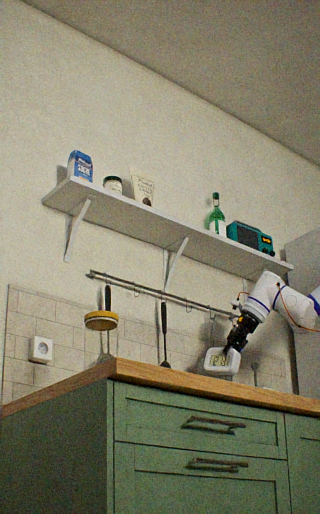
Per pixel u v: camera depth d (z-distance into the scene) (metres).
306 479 1.967
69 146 2.552
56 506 1.627
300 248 3.136
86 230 2.475
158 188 2.821
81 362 2.253
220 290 2.878
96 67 2.805
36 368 2.125
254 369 2.674
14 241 2.240
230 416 1.834
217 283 2.879
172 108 3.067
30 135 2.437
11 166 2.332
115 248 2.544
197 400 1.759
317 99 3.273
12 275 2.191
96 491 1.508
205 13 2.737
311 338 2.954
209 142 3.174
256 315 2.408
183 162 2.991
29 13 2.636
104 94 2.783
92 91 2.740
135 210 2.435
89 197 2.335
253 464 1.823
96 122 2.696
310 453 2.019
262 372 2.874
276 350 3.007
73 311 2.300
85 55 2.783
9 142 2.359
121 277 2.517
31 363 2.118
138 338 2.461
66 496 1.602
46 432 1.749
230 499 1.732
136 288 2.551
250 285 3.030
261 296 2.420
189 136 3.084
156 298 2.605
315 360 2.905
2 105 2.390
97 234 2.505
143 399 1.637
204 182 3.047
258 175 3.366
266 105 3.312
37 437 1.781
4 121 2.374
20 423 1.877
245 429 1.858
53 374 2.161
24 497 1.764
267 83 3.158
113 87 2.837
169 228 2.568
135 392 1.627
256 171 3.366
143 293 2.567
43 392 1.811
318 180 3.771
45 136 2.485
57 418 1.721
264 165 3.435
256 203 3.273
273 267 2.923
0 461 1.925
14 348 2.094
